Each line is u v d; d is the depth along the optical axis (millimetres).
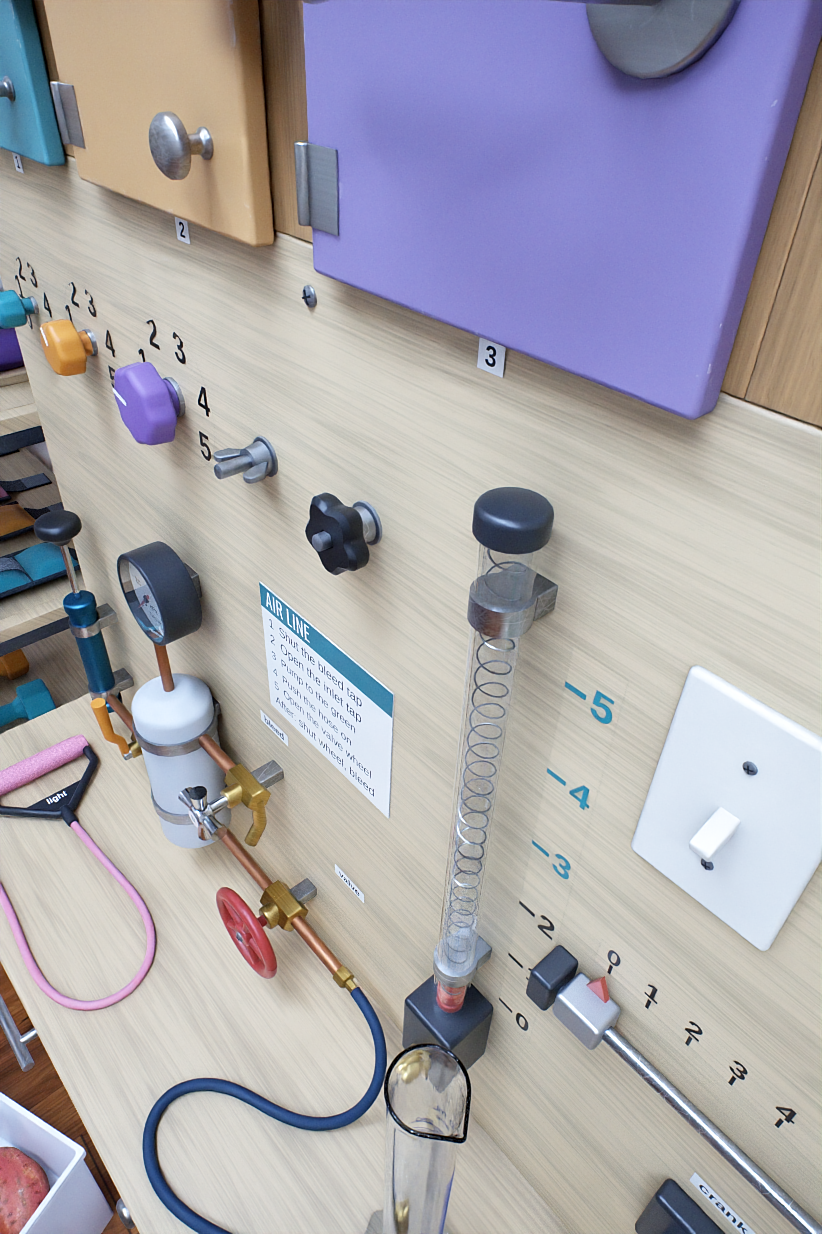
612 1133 514
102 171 481
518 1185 661
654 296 244
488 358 327
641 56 214
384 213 317
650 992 420
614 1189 544
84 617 887
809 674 274
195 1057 731
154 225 492
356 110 306
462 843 468
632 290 249
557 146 249
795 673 278
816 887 309
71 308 649
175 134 367
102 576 899
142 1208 640
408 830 563
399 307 355
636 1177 514
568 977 458
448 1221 640
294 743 661
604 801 386
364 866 653
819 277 222
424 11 265
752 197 213
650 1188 506
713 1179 446
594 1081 505
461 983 527
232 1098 705
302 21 331
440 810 515
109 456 722
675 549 295
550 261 267
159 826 926
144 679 941
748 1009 367
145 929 826
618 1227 564
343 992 781
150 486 675
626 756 361
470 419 350
